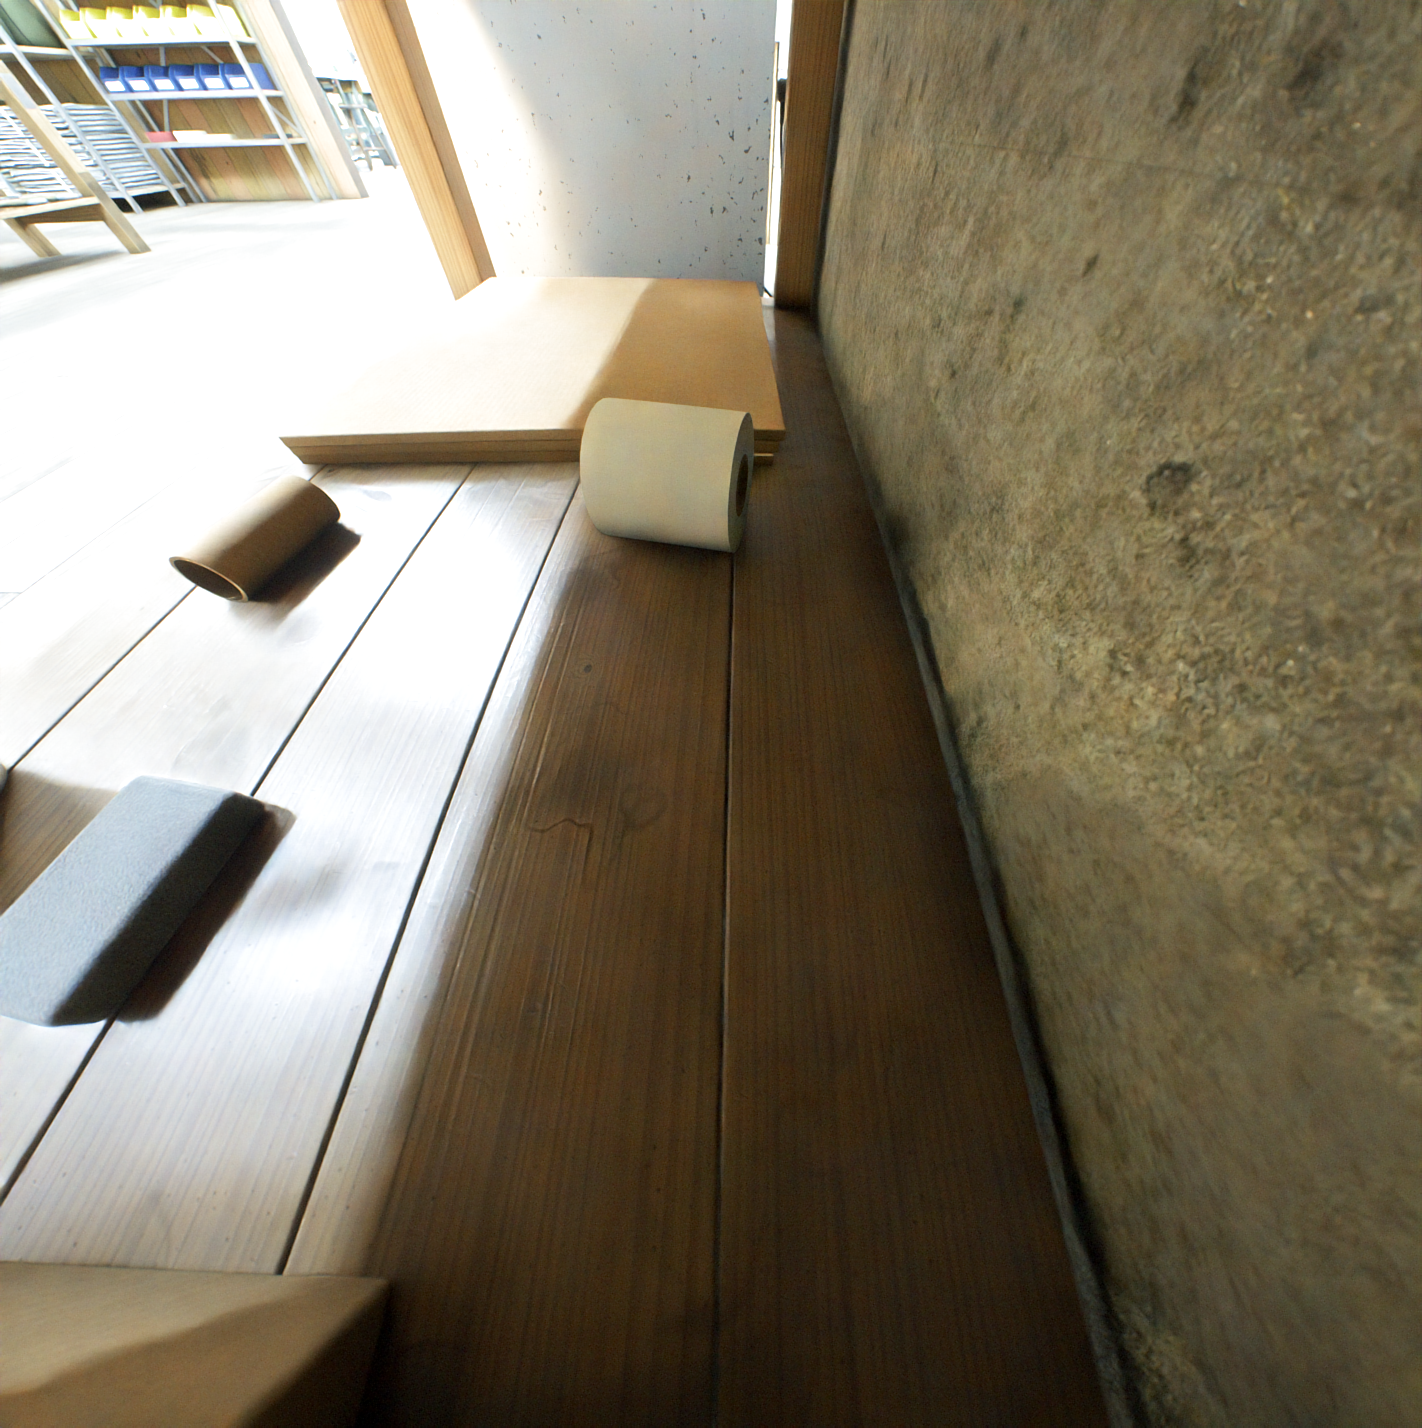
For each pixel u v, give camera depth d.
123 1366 0.091
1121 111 0.138
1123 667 0.147
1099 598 0.157
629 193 0.742
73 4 2.314
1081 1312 0.128
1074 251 0.164
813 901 0.202
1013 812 0.208
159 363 1.089
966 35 0.238
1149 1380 0.120
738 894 0.202
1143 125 0.131
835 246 0.615
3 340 1.197
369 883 0.195
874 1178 0.147
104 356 1.119
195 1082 0.149
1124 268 0.141
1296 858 0.095
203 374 1.046
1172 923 0.125
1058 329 0.175
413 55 0.533
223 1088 0.149
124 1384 0.087
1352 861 0.086
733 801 0.229
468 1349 0.119
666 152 0.700
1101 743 0.156
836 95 0.602
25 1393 0.083
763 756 0.244
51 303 1.437
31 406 0.926
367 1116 0.148
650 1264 0.132
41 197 1.629
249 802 0.201
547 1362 0.118
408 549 0.333
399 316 1.345
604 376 0.460
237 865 0.195
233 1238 0.128
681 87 0.638
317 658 0.268
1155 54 0.125
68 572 0.598
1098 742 0.157
